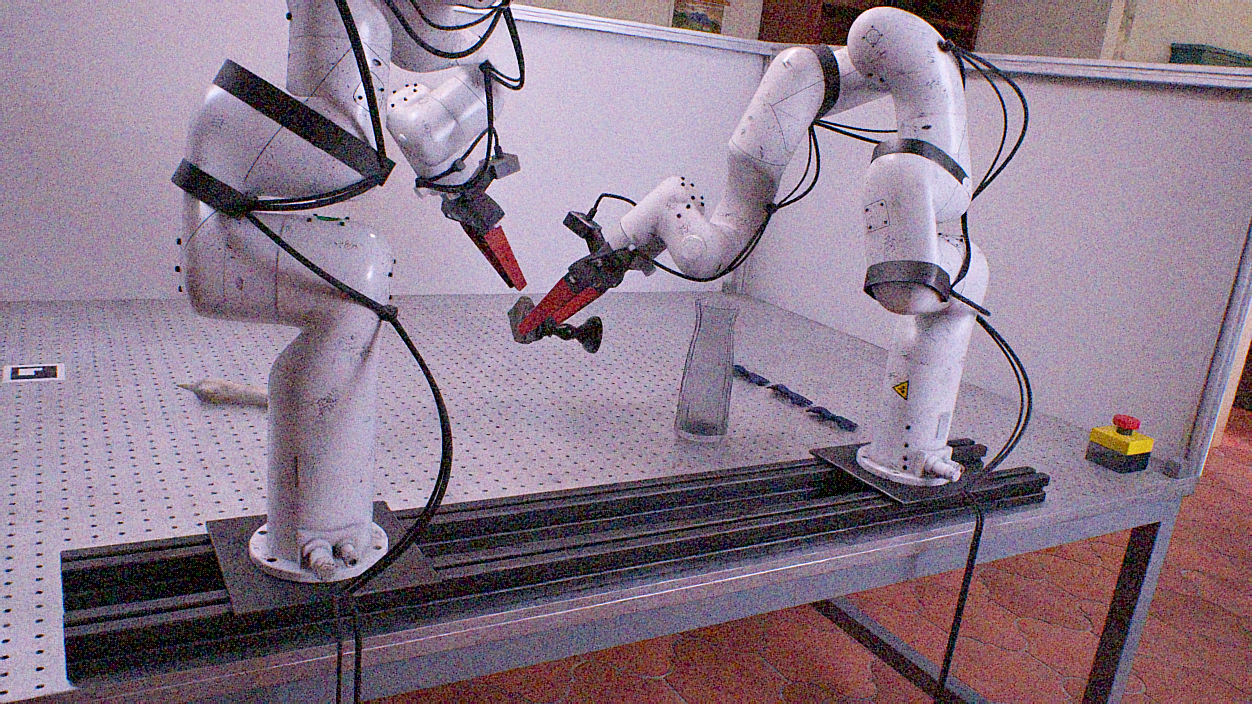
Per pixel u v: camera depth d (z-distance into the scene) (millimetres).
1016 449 1572
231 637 817
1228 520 3609
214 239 782
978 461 1447
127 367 1476
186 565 892
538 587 962
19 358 1459
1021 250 1815
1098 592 2916
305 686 863
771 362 1919
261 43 1825
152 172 1798
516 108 2116
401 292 2110
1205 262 1520
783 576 1118
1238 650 2661
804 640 2482
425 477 1213
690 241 1311
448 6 1021
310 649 842
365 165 809
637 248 1356
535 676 2207
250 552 882
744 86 2391
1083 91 1688
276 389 833
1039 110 1767
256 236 792
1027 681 2404
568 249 2283
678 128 2333
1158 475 1525
